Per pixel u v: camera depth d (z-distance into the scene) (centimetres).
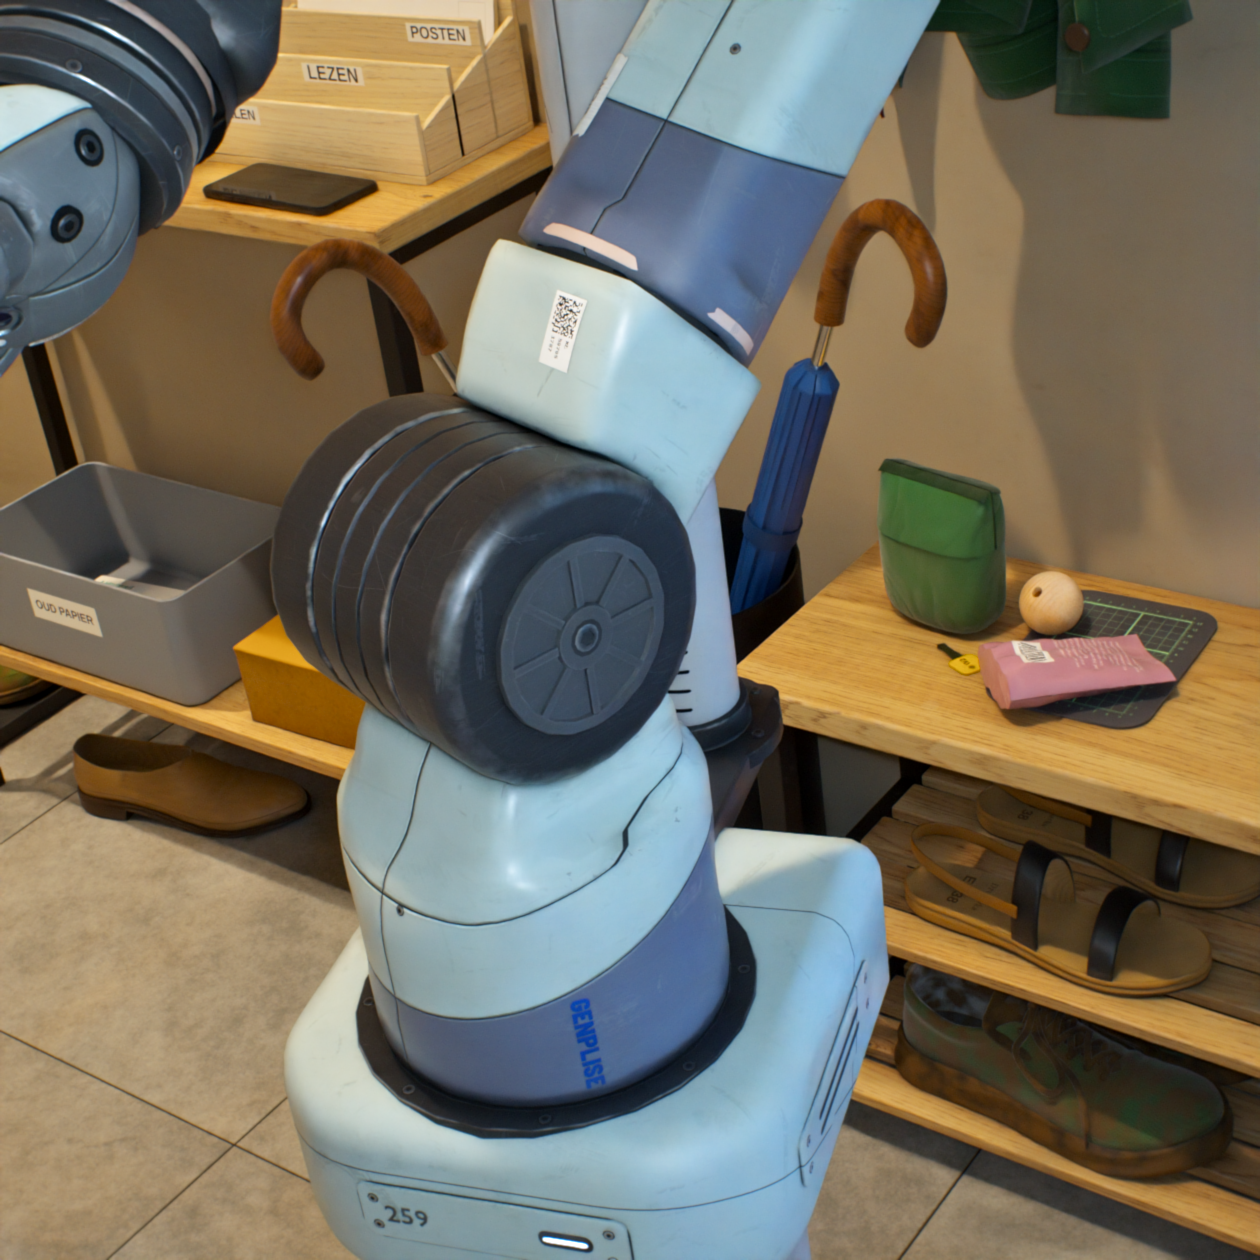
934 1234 177.5
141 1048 210.7
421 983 79.3
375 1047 84.9
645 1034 80.3
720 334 75.3
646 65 75.6
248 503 234.8
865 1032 92.0
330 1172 84.1
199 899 231.1
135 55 47.3
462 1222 82.1
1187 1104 170.5
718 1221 80.3
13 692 269.4
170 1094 204.3
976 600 166.8
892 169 169.9
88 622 226.5
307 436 229.5
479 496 71.0
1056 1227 176.5
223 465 240.9
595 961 77.8
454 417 76.3
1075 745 155.3
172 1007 215.6
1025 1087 175.9
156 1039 211.6
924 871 177.4
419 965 78.8
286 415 229.9
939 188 168.2
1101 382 167.9
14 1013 217.9
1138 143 156.4
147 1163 196.4
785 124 73.8
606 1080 80.4
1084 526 175.5
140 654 223.5
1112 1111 171.8
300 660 210.8
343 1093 83.1
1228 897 170.1
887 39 77.1
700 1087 80.9
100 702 270.3
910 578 169.7
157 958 222.9
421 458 73.8
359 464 75.4
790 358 185.2
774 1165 80.9
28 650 236.8
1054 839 179.6
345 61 181.7
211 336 231.0
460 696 70.8
